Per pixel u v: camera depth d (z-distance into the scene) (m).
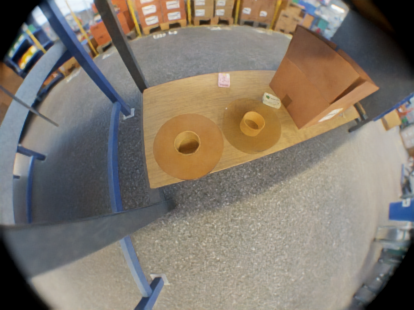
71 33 0.130
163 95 0.486
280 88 0.459
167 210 0.375
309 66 0.267
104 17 0.144
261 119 0.399
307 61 0.263
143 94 0.492
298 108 0.400
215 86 0.507
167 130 0.368
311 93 0.311
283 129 0.435
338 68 0.170
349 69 0.139
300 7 0.939
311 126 0.449
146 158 0.385
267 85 0.528
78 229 0.067
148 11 0.941
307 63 0.268
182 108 0.458
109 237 0.106
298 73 0.328
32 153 0.389
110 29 0.192
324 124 0.460
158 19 1.130
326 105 0.268
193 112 0.451
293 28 1.469
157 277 0.356
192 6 1.142
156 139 0.357
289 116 0.461
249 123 0.439
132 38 1.266
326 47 0.168
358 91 0.167
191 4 1.131
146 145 0.402
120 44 0.260
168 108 0.459
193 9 1.166
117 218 0.140
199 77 0.530
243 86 0.513
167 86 0.507
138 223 0.190
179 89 0.498
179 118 0.384
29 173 0.332
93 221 0.094
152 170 0.371
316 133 0.437
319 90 0.274
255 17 1.334
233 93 0.493
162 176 0.366
